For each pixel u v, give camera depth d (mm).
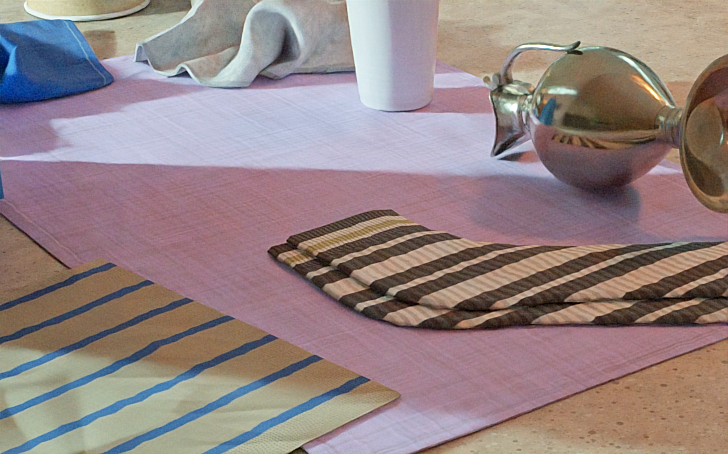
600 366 805
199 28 1185
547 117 955
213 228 944
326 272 885
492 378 794
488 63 1204
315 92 1143
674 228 947
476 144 1060
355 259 889
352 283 873
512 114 1014
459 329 838
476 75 1180
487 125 1090
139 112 1107
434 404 771
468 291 857
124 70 1180
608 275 874
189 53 1188
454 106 1119
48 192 987
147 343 816
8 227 946
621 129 940
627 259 892
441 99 1131
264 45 1154
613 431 755
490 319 838
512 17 1301
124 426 752
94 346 817
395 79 1096
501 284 864
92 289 873
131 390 781
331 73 1178
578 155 952
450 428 753
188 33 1179
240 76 1143
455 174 1016
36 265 903
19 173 1013
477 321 837
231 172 1017
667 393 785
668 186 1001
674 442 747
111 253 914
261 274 892
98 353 811
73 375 794
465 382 790
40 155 1039
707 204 907
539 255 896
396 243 908
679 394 785
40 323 841
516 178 1012
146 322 839
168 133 1073
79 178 1007
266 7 1152
